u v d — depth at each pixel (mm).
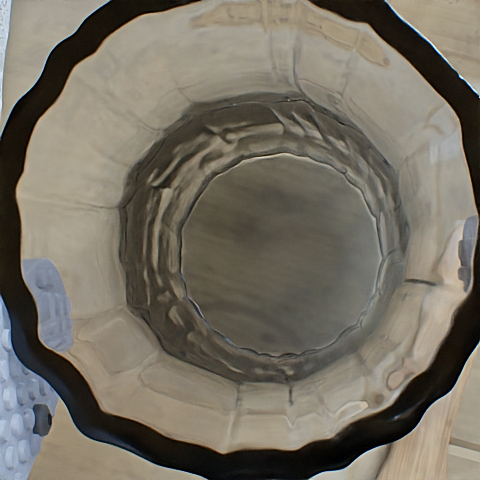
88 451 317
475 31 312
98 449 316
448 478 307
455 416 302
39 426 120
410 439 300
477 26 312
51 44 323
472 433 307
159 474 314
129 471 315
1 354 111
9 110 323
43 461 318
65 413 318
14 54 324
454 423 307
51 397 129
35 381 121
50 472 317
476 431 307
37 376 124
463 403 307
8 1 318
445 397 299
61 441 317
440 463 300
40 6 324
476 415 307
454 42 312
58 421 318
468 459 307
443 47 312
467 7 312
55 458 317
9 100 324
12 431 112
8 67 324
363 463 309
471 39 312
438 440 300
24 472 115
